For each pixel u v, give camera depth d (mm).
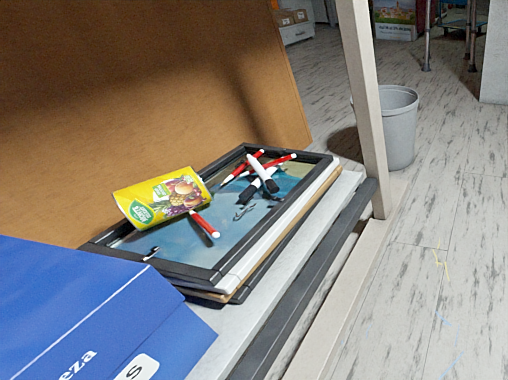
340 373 591
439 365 609
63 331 234
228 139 733
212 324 398
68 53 438
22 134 405
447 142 1398
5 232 401
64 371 235
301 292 458
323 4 3836
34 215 425
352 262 693
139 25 521
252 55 772
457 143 1393
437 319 689
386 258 829
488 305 722
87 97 465
